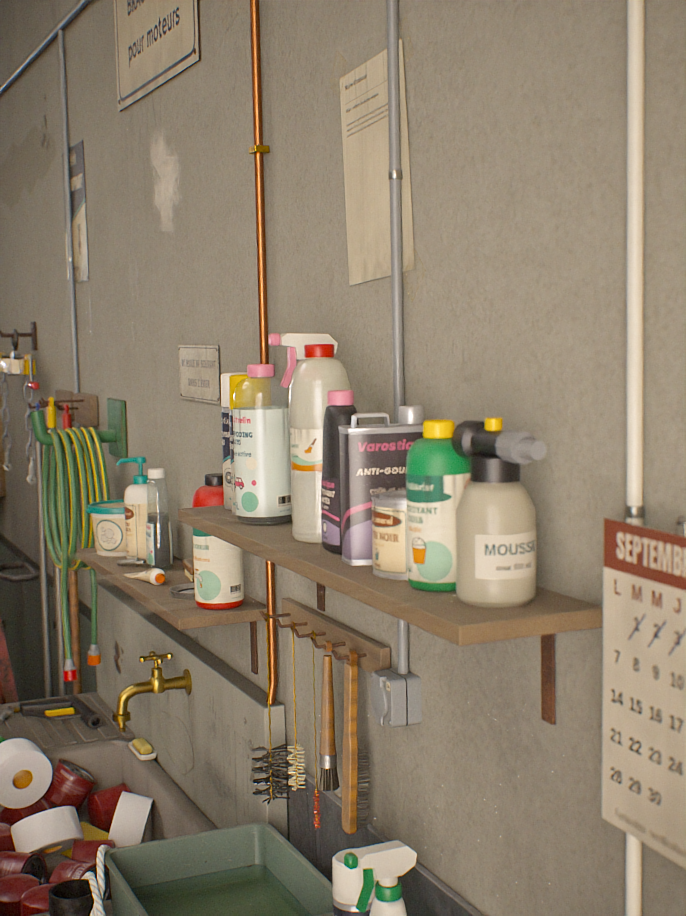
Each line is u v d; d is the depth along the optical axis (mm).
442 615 1288
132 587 2485
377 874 1614
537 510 1463
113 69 3052
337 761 2050
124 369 3132
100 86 3176
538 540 1465
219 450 2499
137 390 3033
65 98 3504
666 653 1177
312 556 1634
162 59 2663
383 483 1561
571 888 1446
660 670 1187
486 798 1613
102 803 2886
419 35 1650
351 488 1558
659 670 1189
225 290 2408
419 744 1777
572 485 1395
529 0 1413
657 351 1247
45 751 2962
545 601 1342
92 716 3115
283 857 2095
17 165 4248
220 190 2399
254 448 1881
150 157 2812
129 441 3131
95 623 3267
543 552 1457
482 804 1623
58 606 3466
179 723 2723
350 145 1857
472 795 1646
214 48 2380
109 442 3190
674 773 1176
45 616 3683
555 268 1399
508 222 1481
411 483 1399
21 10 4030
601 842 1386
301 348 1816
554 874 1477
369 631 1906
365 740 1944
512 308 1485
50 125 3741
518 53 1440
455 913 1676
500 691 1564
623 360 1298
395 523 1468
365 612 1915
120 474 3233
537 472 1458
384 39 1742
